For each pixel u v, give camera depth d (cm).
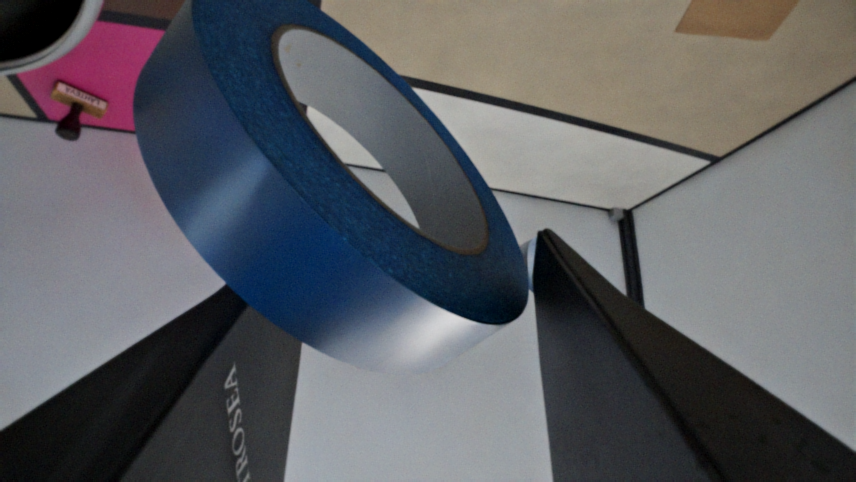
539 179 67.3
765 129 51.4
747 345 51.7
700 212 61.8
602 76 45.1
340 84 11.6
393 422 55.6
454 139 13.7
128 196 54.9
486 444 58.0
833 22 34.5
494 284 8.7
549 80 46.2
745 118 49.7
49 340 47.1
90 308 49.5
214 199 5.8
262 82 6.5
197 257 55.2
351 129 12.6
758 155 53.2
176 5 37.5
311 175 5.9
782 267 48.5
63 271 49.8
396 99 12.2
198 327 5.8
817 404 41.8
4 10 20.2
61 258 50.2
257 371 6.8
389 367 7.5
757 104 47.0
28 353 45.9
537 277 9.2
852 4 32.3
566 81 46.2
